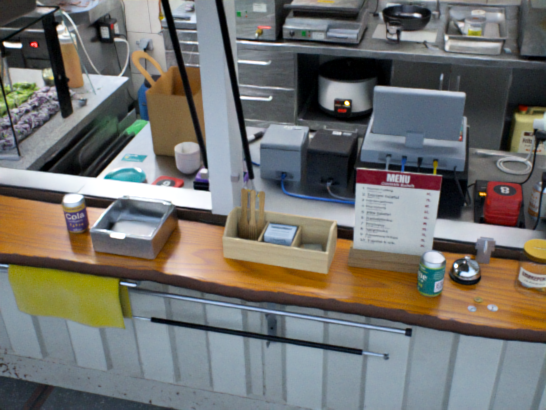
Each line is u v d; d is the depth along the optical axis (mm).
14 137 2344
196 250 1955
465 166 2201
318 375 2351
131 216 2096
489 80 3476
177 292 2327
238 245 1887
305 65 3936
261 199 1925
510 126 3768
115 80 3001
